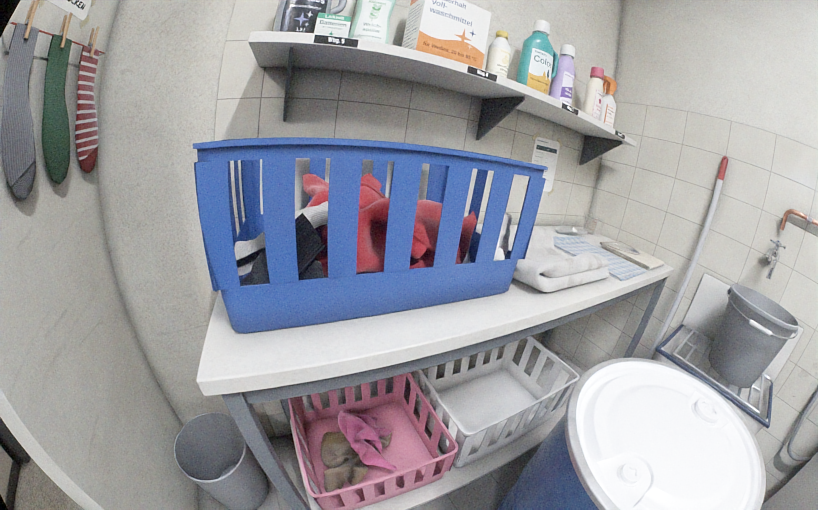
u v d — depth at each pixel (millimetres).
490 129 820
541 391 1156
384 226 429
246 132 533
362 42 422
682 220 970
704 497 240
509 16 741
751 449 299
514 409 1117
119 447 260
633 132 1096
